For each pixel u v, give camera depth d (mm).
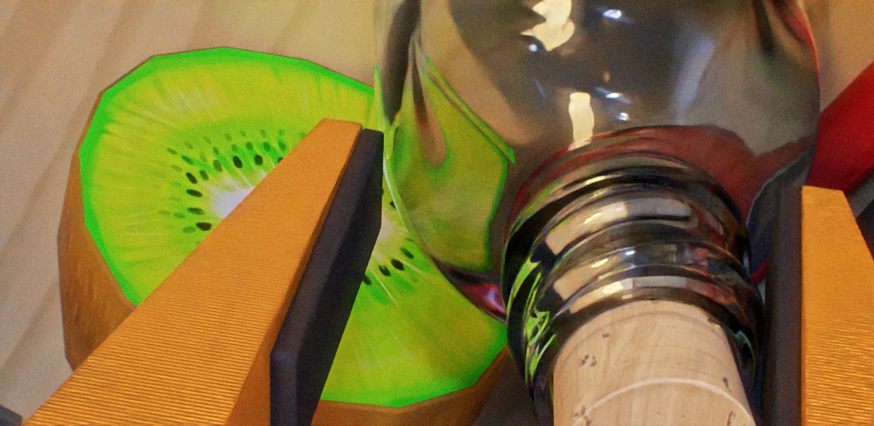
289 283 132
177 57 220
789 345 132
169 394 119
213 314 128
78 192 197
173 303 129
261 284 132
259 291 131
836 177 232
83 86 231
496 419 267
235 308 129
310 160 149
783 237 144
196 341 125
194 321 127
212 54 223
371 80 233
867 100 228
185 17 226
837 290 136
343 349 195
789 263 141
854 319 133
